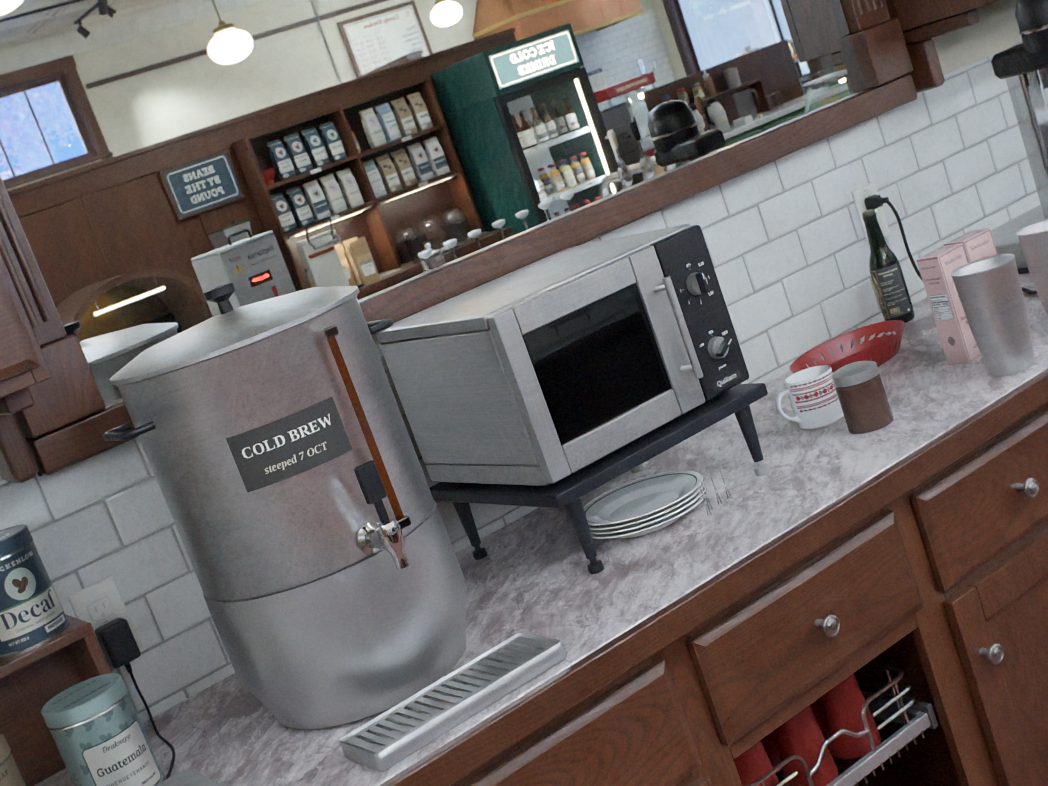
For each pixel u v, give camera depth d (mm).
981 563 2230
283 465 1761
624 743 1855
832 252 2953
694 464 2465
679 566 2004
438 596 1869
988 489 2237
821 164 2941
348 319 1831
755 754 2076
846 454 2228
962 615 2198
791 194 2895
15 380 1809
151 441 1809
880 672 2327
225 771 1856
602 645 1829
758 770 2076
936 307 2483
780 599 2003
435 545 1887
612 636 1841
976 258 2504
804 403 2397
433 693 1802
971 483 2217
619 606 1936
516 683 1779
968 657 2204
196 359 1727
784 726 2129
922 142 3100
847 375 2282
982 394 2282
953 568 2190
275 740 1900
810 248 2918
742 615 1971
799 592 2022
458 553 2442
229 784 1809
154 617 2184
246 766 1847
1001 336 2309
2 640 1954
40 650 1950
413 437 2425
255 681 1856
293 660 1811
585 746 1823
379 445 1831
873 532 2105
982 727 2239
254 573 1792
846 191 2977
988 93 3218
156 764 1890
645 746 1873
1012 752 2250
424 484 1918
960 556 2199
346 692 1826
